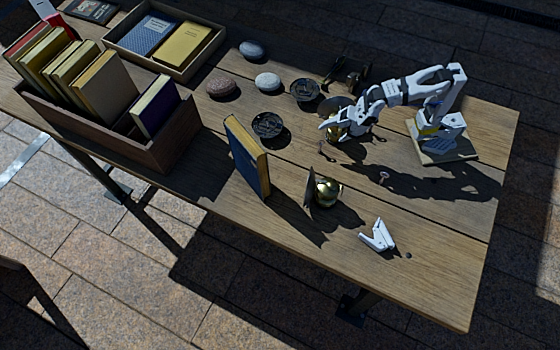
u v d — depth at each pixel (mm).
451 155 907
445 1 2358
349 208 859
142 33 1168
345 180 896
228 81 1028
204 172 925
